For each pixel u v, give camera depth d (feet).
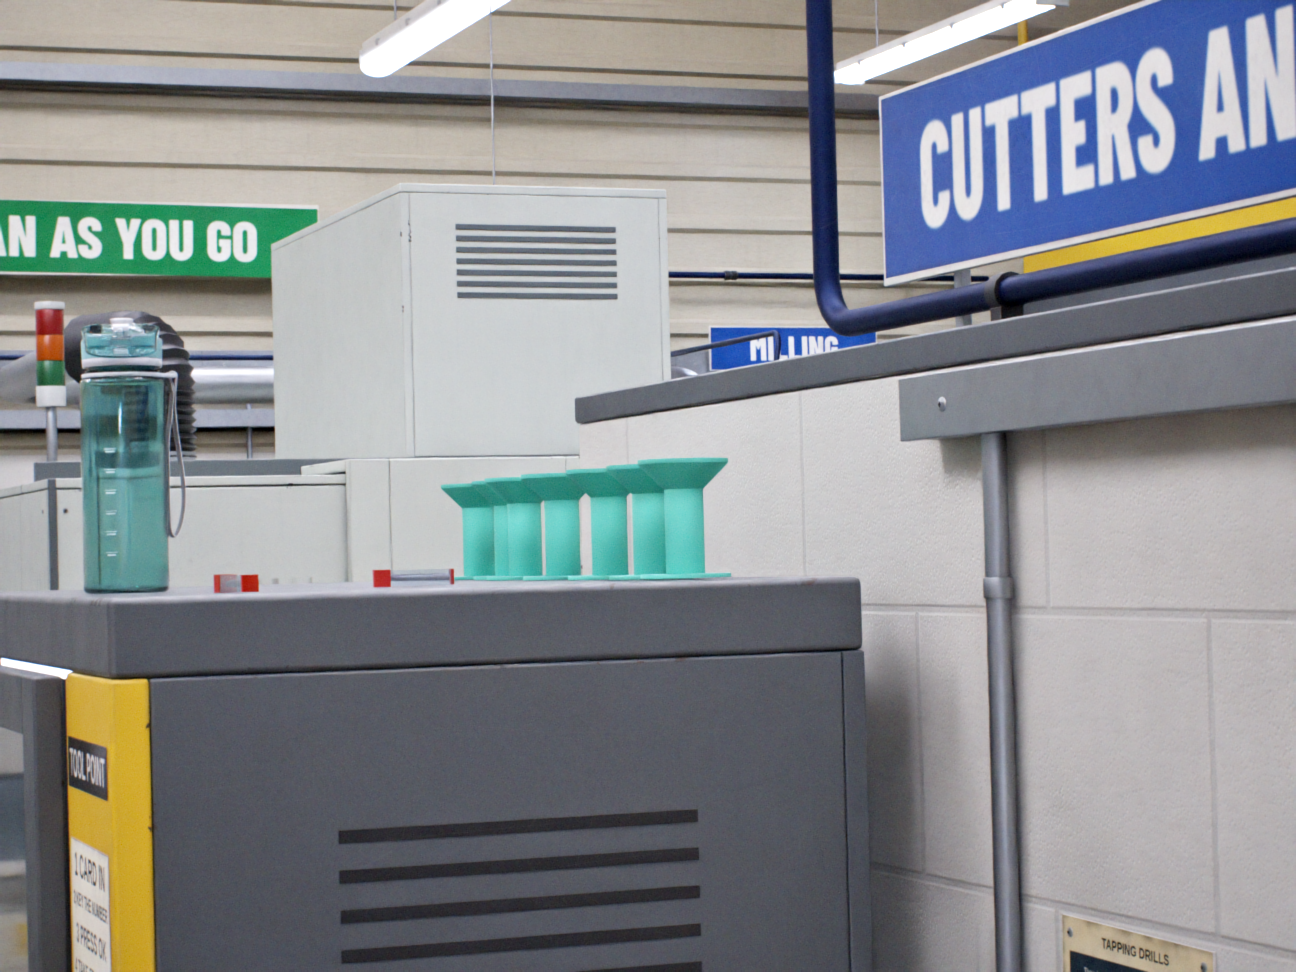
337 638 6.936
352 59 33.518
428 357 19.249
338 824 6.922
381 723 6.970
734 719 7.313
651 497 7.997
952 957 7.564
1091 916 6.869
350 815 6.934
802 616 7.393
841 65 33.685
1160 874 6.567
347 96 33.532
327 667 6.928
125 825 6.732
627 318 19.786
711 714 7.290
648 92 34.518
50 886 7.316
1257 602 6.175
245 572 17.490
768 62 35.526
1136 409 6.405
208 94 32.905
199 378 24.756
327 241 21.034
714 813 7.284
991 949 7.356
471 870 7.039
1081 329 6.855
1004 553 7.173
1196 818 6.418
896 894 7.879
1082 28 7.108
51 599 7.534
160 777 6.766
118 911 6.720
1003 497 7.178
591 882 7.156
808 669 7.394
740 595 7.331
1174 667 6.498
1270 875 6.140
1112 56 6.973
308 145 33.339
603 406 10.005
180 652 6.794
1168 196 6.741
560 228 19.618
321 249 21.202
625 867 7.191
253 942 6.835
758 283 35.350
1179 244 6.700
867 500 8.018
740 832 7.309
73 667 7.211
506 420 19.437
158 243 32.230
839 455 8.189
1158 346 6.312
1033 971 7.145
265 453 32.937
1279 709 6.100
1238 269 31.457
